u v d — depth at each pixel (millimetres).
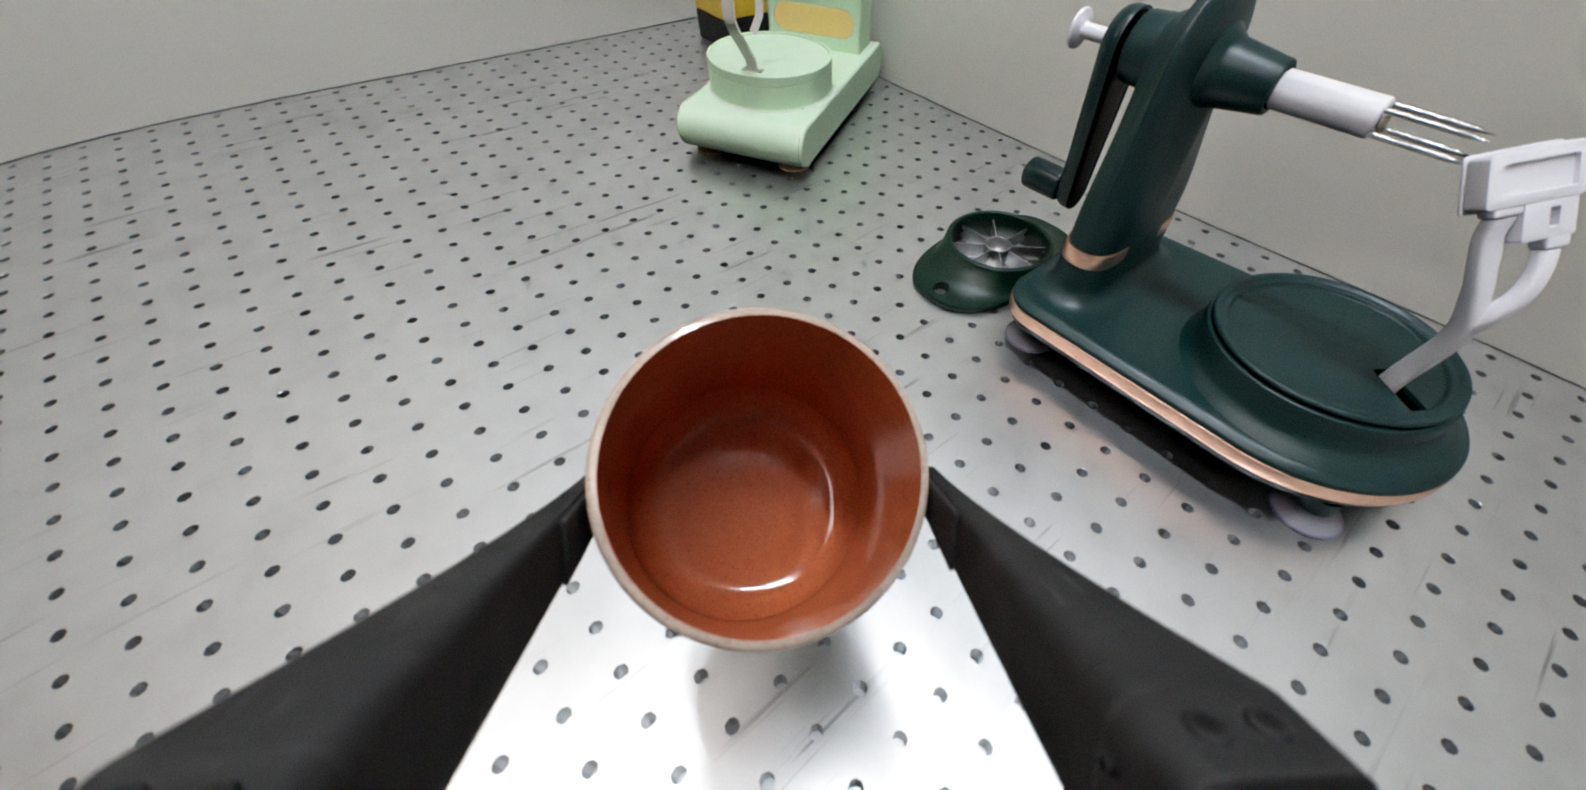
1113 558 303
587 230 485
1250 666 270
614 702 252
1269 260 484
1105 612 87
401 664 72
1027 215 514
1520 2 340
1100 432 358
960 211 524
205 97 586
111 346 381
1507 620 289
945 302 430
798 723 248
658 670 260
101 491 313
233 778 55
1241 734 65
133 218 473
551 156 564
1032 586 94
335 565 289
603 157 567
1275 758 62
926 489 142
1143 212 342
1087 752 75
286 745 59
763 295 439
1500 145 372
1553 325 393
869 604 132
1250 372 307
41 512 304
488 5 687
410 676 71
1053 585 94
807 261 467
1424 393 300
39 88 515
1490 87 364
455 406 357
